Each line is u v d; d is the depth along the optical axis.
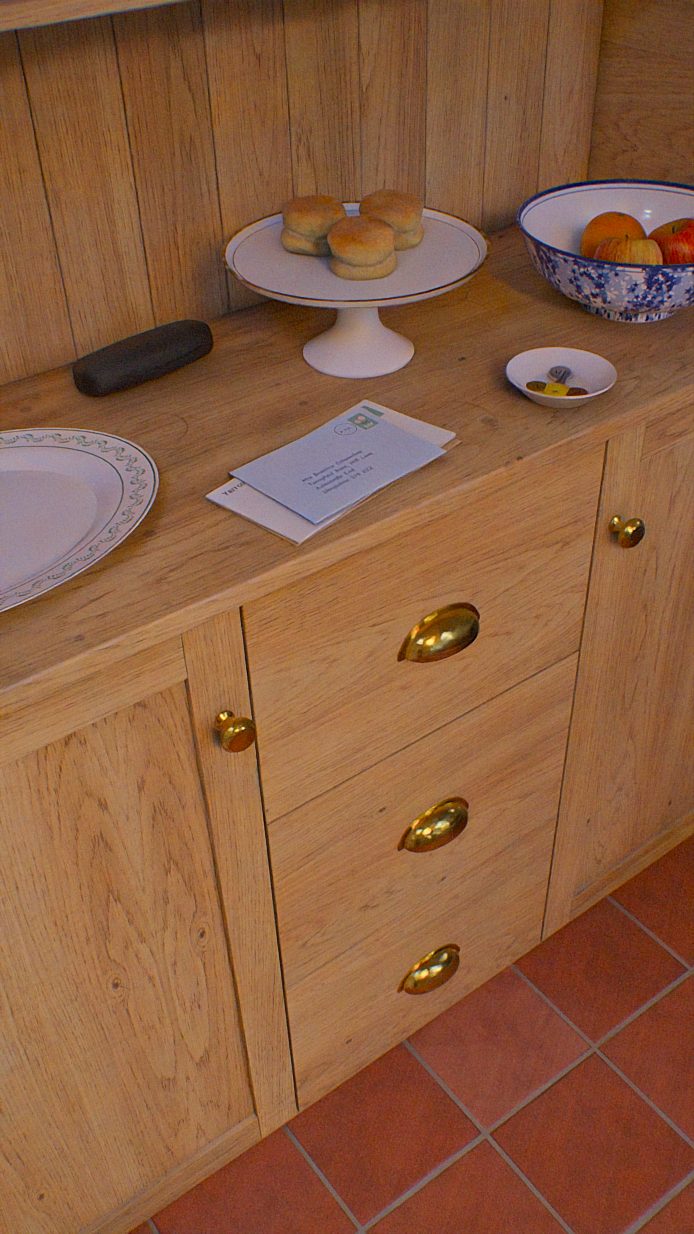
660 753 1.584
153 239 1.190
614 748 1.488
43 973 1.021
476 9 1.287
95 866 0.991
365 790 1.170
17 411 1.127
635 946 1.718
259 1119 1.396
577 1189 1.438
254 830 1.090
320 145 1.255
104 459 1.008
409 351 1.194
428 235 1.173
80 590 0.896
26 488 0.997
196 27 1.103
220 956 1.178
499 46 1.333
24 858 0.933
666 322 1.252
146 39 1.079
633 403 1.111
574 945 1.723
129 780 0.962
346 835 1.191
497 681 1.218
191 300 1.256
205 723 0.972
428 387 1.146
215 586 0.896
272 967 1.235
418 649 1.080
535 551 1.139
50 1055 1.088
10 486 1.001
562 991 1.662
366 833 1.213
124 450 1.016
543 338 1.227
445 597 1.087
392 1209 1.426
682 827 1.752
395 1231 1.404
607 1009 1.637
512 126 1.406
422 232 1.149
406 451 1.033
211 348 1.191
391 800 1.210
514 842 1.435
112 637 0.850
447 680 1.160
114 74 1.078
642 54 1.383
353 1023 1.417
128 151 1.125
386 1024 1.474
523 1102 1.533
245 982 1.217
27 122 1.052
